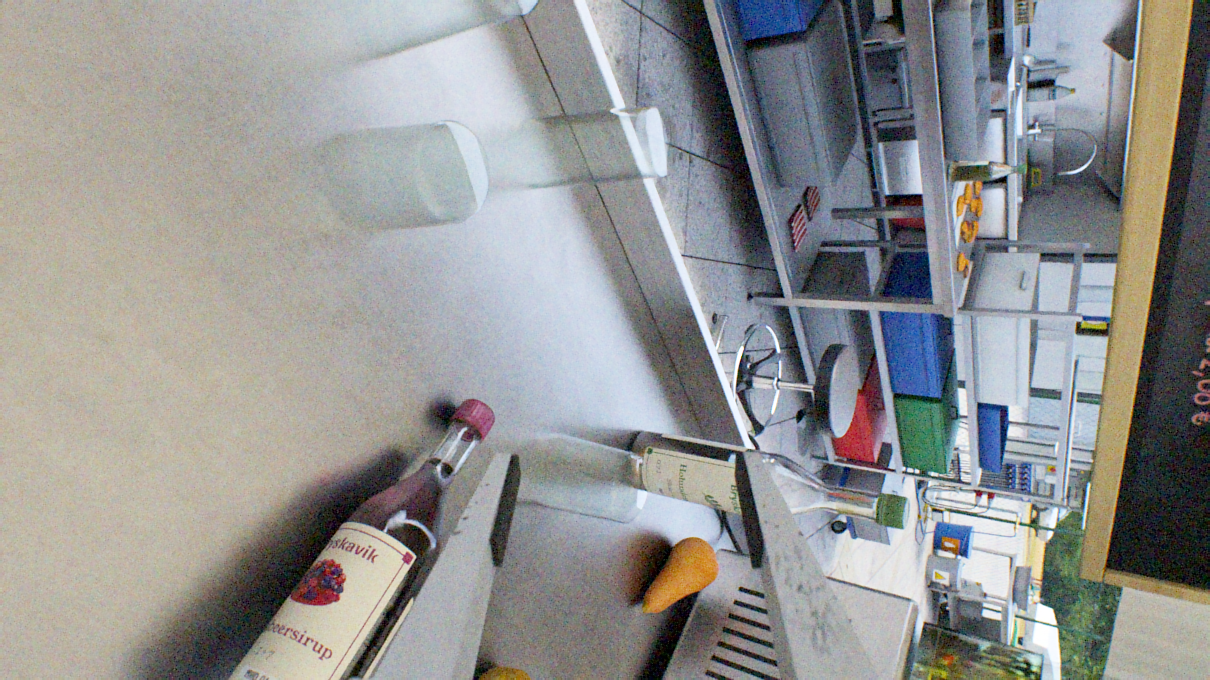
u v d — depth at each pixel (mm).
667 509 913
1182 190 583
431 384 572
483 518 160
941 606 9084
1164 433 767
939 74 2156
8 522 348
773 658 865
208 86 411
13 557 351
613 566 818
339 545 466
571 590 754
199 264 416
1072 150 4658
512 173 628
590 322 742
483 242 606
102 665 389
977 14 2193
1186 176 574
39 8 341
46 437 359
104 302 377
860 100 4401
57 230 356
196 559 428
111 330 381
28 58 339
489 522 159
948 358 3482
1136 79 537
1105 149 4501
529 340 665
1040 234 4599
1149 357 711
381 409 533
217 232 423
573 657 767
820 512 4467
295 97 456
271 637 422
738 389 2692
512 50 615
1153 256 628
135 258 387
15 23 334
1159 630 1214
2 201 336
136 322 391
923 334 3157
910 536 7002
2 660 350
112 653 393
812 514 4335
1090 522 915
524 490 677
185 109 402
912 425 3630
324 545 502
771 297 3185
